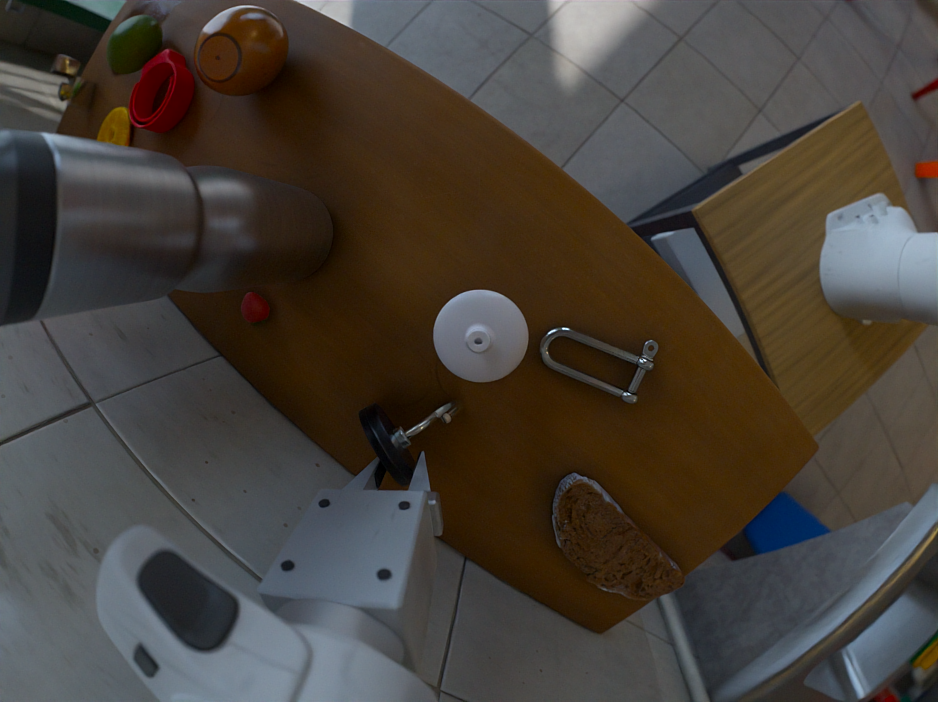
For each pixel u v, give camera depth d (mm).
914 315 274
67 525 123
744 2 785
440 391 308
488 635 272
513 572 337
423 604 160
